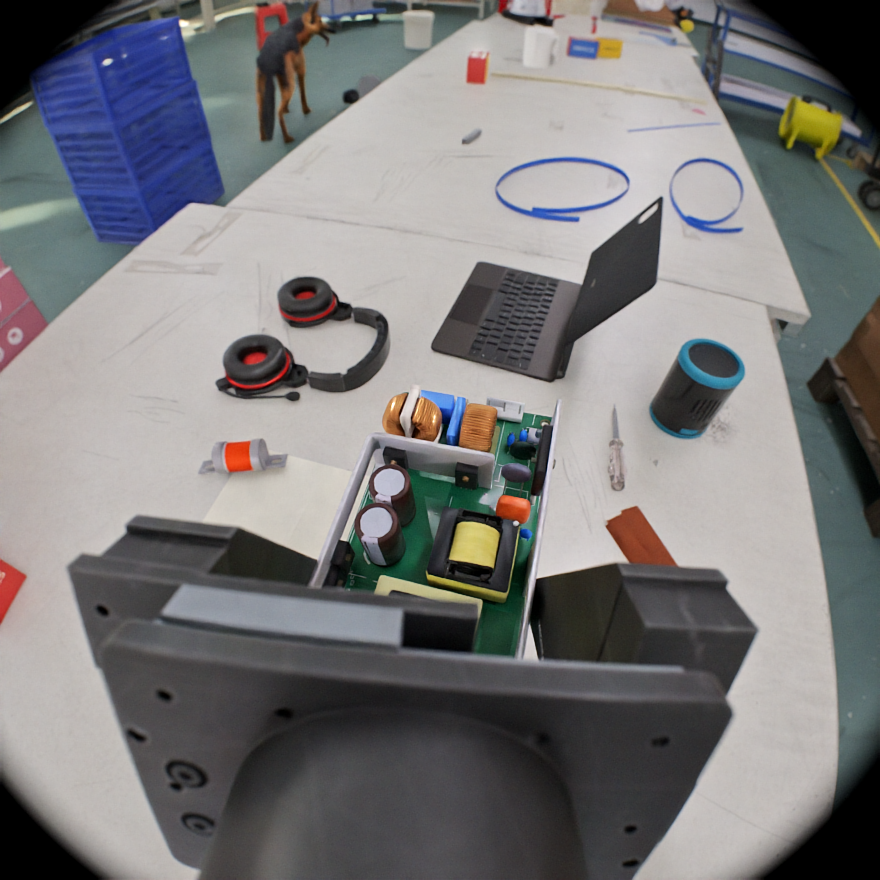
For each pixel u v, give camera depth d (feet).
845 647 3.652
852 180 10.194
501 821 0.185
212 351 2.282
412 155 3.717
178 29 6.021
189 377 2.175
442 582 0.614
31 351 2.287
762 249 3.021
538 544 0.587
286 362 2.153
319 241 2.893
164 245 2.880
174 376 2.178
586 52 6.092
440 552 0.606
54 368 2.209
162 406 2.065
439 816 0.179
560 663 0.264
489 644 0.620
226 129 10.333
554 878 0.174
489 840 0.175
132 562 0.284
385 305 2.515
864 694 3.392
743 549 1.696
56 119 5.605
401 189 3.335
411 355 2.286
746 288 2.719
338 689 0.224
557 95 4.888
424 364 2.250
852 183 10.054
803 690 1.386
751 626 0.292
